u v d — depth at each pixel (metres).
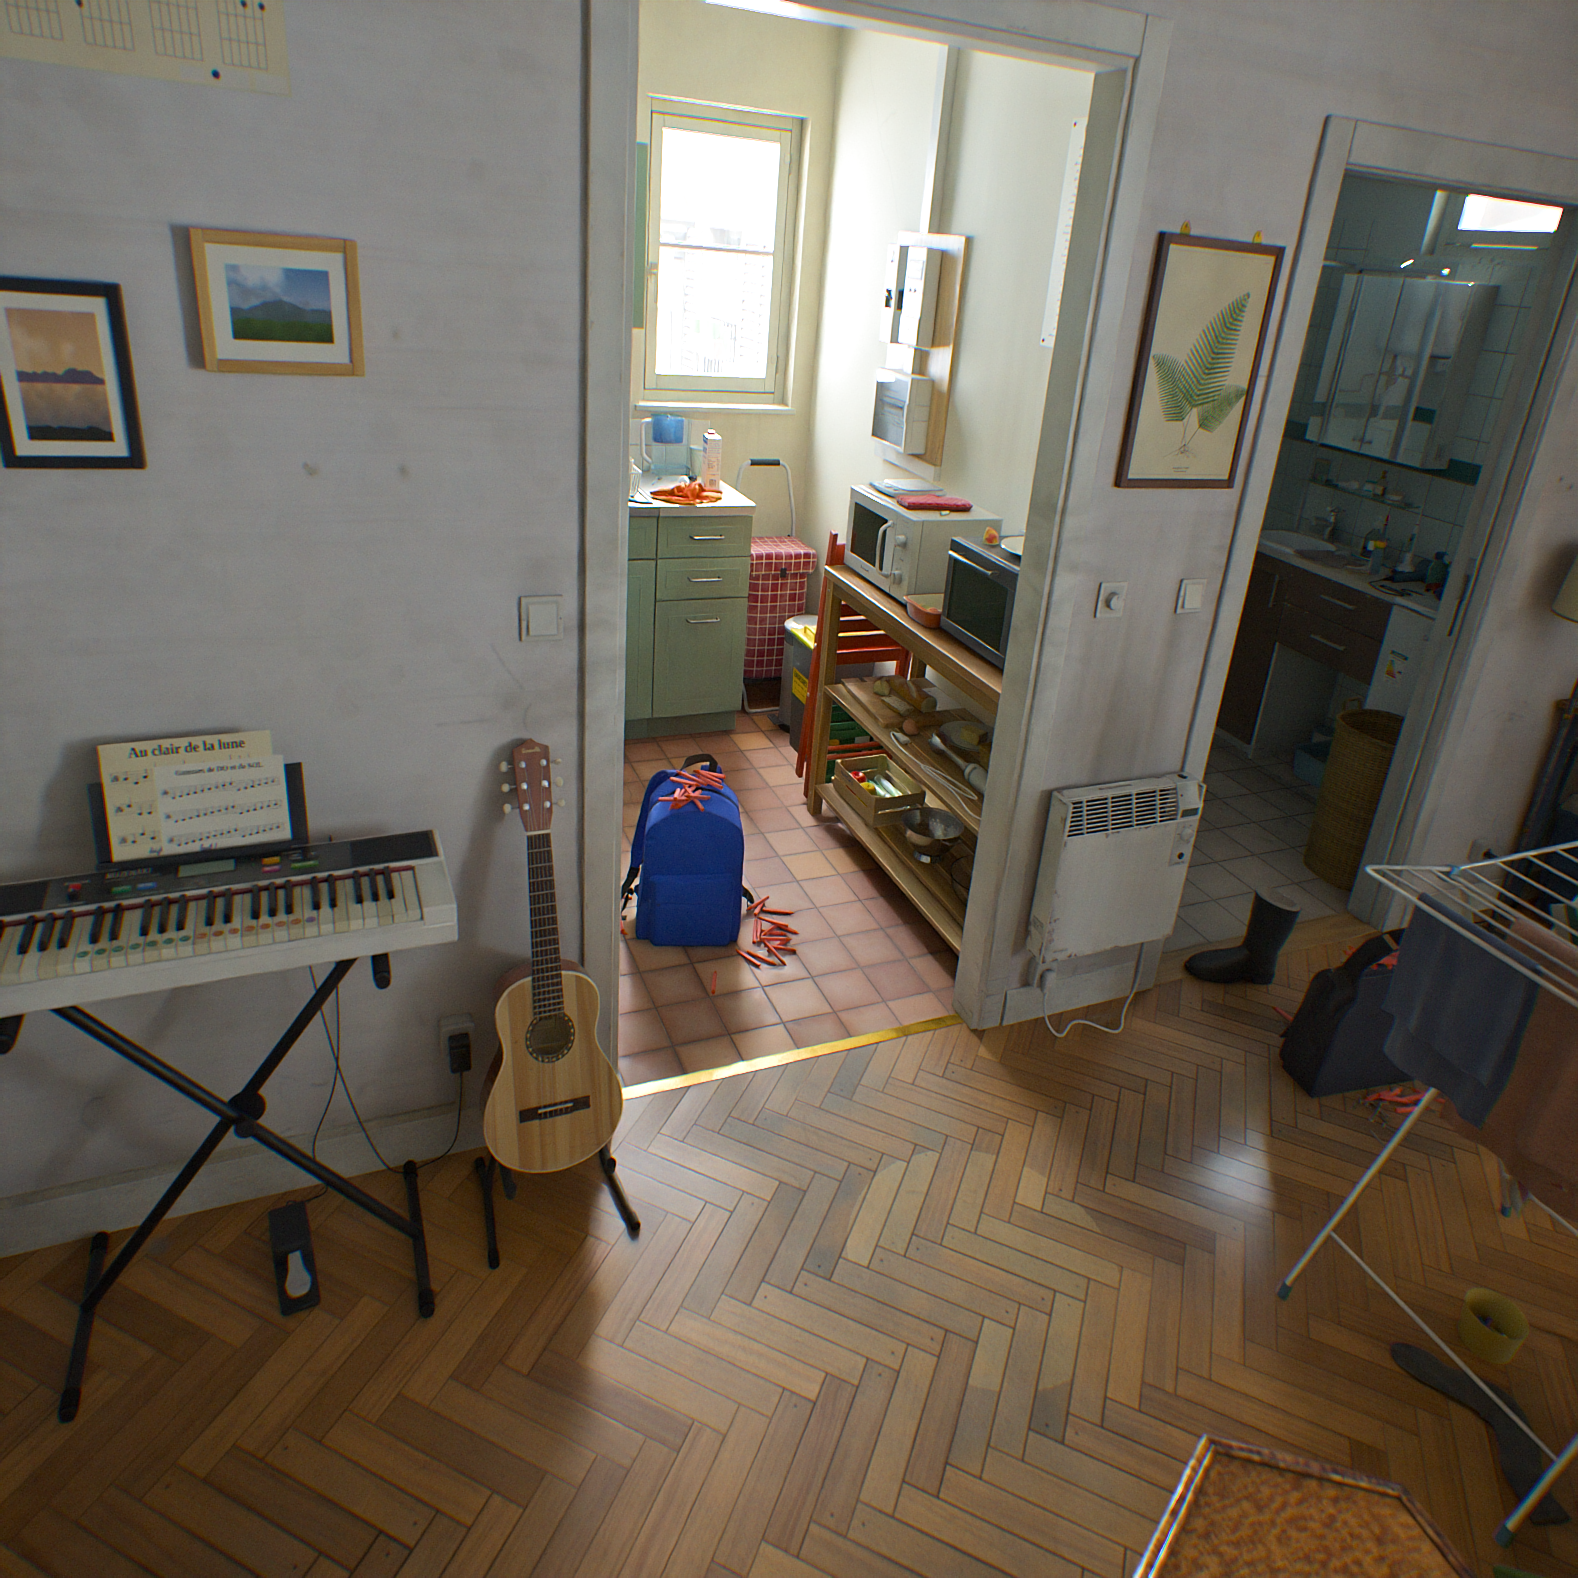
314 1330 2.034
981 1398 2.031
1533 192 2.675
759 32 4.156
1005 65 3.311
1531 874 3.895
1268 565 4.652
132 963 1.666
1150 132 2.199
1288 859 4.041
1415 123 2.474
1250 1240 2.421
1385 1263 2.395
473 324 1.846
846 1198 2.435
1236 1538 1.223
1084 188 2.287
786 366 4.774
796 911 3.455
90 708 1.829
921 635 3.161
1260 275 2.440
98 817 1.823
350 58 1.641
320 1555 1.699
